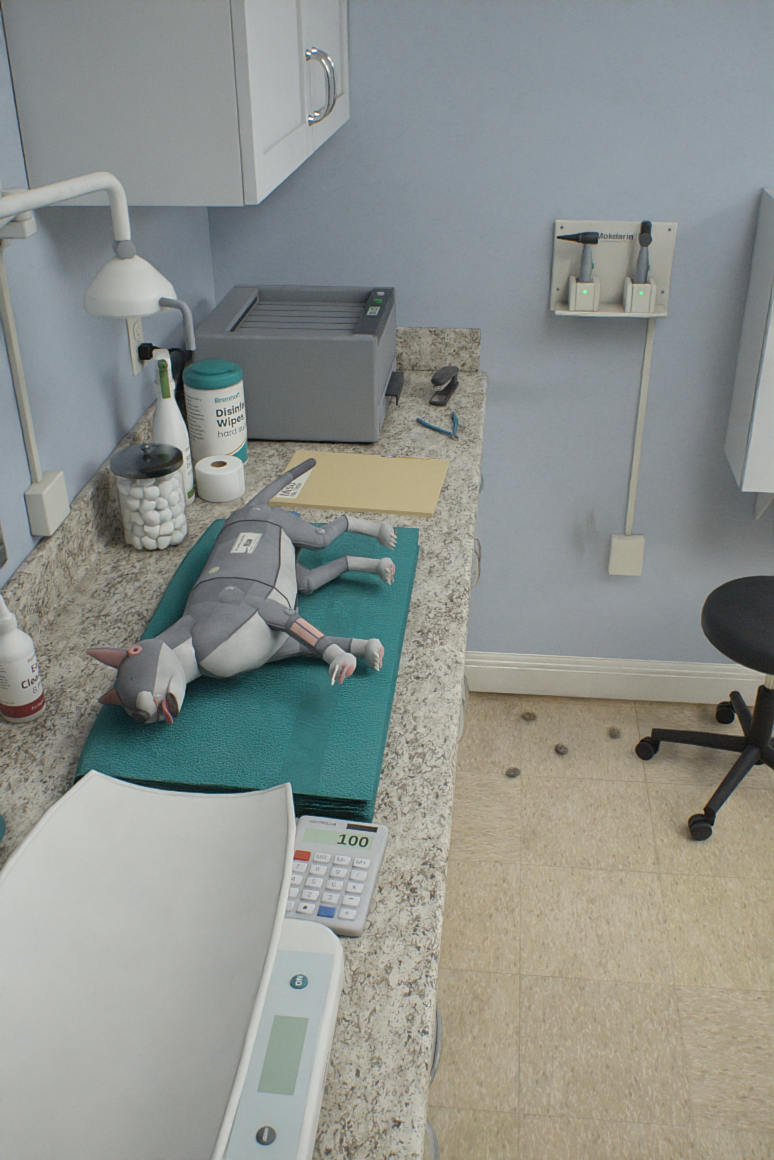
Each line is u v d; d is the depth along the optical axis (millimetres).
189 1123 807
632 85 2188
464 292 2438
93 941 986
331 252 2424
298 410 2112
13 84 1433
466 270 2413
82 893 1027
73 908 1010
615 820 2527
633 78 2182
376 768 1255
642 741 2710
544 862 2413
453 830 2504
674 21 2121
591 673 2901
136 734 1279
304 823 1187
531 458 2624
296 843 1162
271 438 2149
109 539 1808
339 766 1236
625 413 2542
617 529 2694
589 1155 1814
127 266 1355
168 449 1752
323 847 1157
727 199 2280
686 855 2426
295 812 1219
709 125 2211
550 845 2459
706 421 2531
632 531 2694
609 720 2856
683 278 2372
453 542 1789
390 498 1916
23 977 935
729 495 2619
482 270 2410
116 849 1079
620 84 2190
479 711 2895
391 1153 875
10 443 1490
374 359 2046
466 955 2189
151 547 1757
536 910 2291
